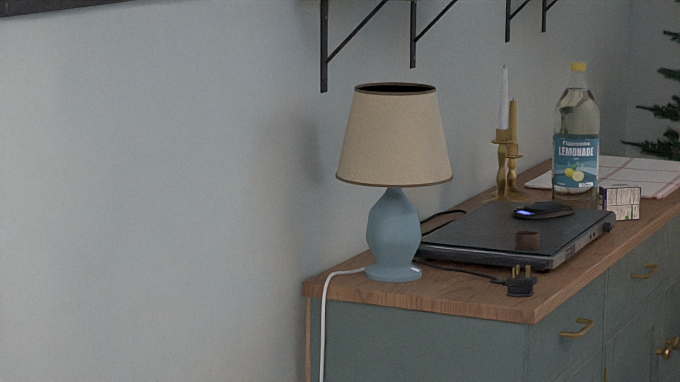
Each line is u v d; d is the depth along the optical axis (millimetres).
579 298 3053
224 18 2627
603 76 4665
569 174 3433
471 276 2968
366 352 2905
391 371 2890
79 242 2303
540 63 4130
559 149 3439
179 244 2558
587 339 3127
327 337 2934
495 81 3833
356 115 2874
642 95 4901
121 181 2389
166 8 2462
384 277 2922
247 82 2716
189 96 2547
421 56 3402
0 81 2105
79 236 2302
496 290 2869
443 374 2847
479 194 3722
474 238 3093
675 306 3820
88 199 2314
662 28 4839
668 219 3563
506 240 3078
